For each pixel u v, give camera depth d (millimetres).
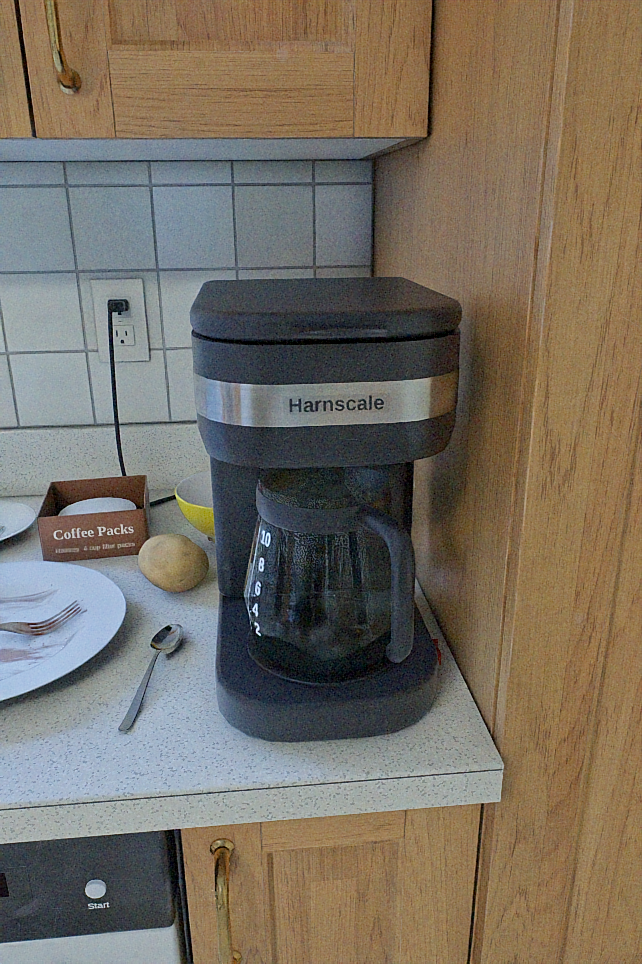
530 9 448
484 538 584
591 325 460
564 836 610
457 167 613
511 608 533
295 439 483
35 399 1049
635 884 640
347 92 670
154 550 796
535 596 525
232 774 548
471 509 616
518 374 495
